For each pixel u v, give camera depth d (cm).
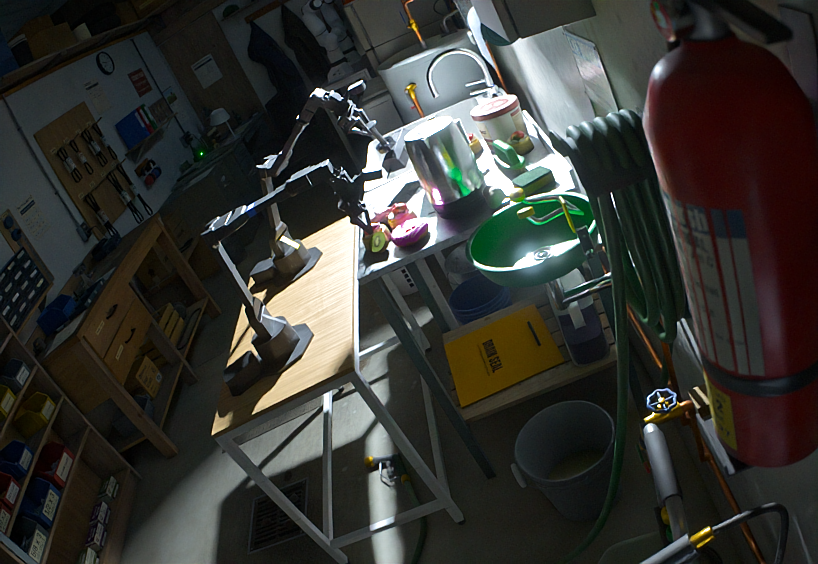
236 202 466.3
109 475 286.8
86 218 332.9
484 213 154.3
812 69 37.0
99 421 303.7
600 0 78.5
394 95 251.7
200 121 558.0
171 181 473.6
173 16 466.9
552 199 129.5
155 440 286.6
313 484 240.9
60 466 232.3
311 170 140.6
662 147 39.7
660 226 90.4
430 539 202.0
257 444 273.9
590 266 164.6
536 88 192.2
